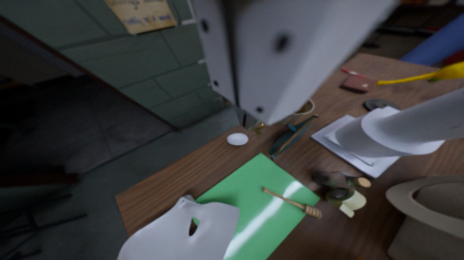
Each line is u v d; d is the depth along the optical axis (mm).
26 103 1654
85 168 1027
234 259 173
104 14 420
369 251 177
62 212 835
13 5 325
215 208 201
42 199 894
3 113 1545
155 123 1305
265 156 266
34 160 1101
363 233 189
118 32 472
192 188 241
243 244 182
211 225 196
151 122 1317
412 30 2294
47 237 756
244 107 85
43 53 1639
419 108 160
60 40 410
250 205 212
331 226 196
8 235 570
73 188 931
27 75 1715
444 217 130
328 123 322
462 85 387
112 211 823
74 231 767
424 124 154
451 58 1790
